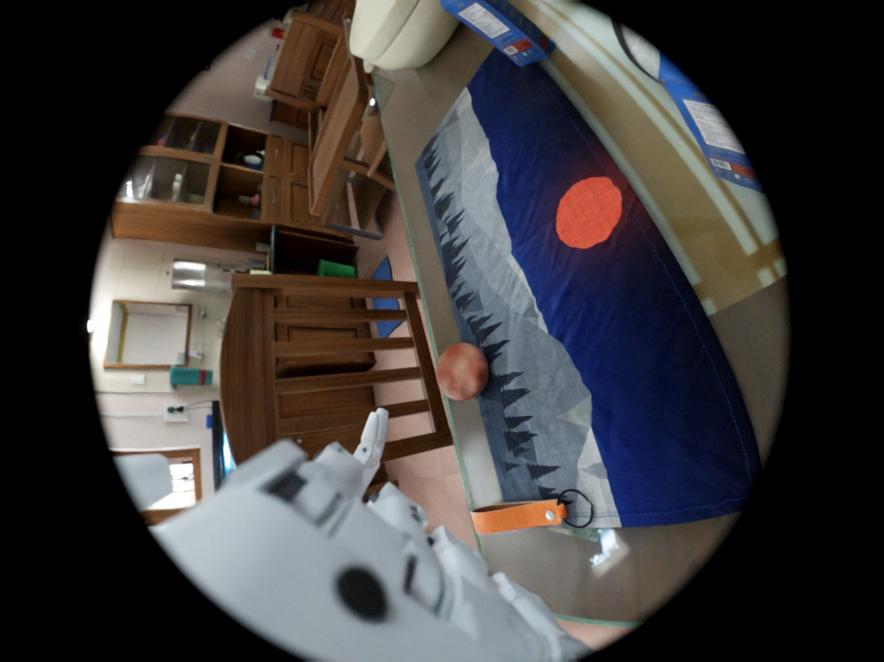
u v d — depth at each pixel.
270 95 1.020
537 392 0.261
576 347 0.234
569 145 0.240
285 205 2.473
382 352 2.230
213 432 1.641
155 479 0.053
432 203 0.401
